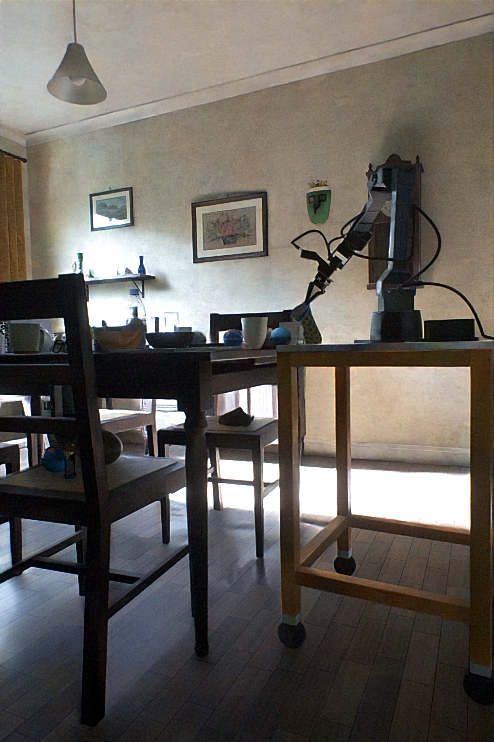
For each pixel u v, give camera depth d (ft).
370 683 3.778
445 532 4.951
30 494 3.702
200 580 4.101
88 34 9.727
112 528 7.118
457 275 10.053
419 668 3.939
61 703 3.639
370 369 10.858
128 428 7.607
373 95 10.511
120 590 5.301
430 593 3.729
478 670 3.516
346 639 4.341
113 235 13.420
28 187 14.544
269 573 5.616
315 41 10.106
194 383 3.957
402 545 6.308
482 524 3.445
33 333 4.860
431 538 5.017
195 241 12.349
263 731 3.334
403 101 10.279
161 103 12.415
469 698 3.601
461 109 9.856
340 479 5.422
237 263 11.994
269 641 4.335
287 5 9.016
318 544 4.675
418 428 10.524
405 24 9.633
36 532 7.031
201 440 4.047
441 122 10.014
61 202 14.078
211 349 4.332
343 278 10.984
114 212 13.333
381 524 5.246
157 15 9.212
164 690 3.750
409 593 3.735
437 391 10.330
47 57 10.466
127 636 4.458
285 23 9.519
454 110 9.907
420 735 3.273
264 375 5.328
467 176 9.879
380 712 3.482
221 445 6.118
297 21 9.468
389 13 9.300
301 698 3.634
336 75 10.797
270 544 6.427
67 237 14.063
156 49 10.260
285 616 4.206
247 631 4.493
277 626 4.562
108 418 7.480
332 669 3.948
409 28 9.759
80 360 3.291
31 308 3.395
